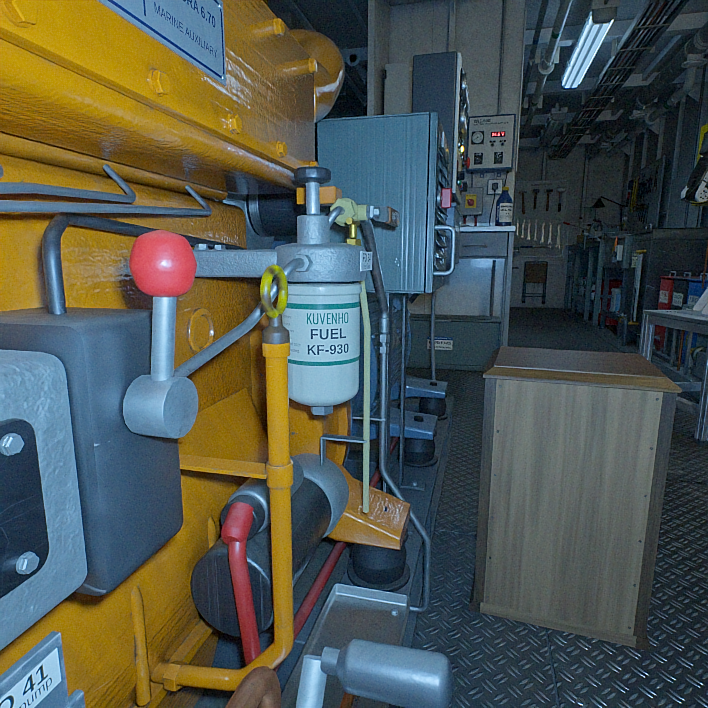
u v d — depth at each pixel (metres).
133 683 0.462
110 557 0.290
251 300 0.754
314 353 0.526
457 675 0.838
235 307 0.699
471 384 2.800
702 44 3.151
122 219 0.474
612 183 6.813
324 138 0.871
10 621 0.239
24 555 0.236
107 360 0.279
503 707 0.778
